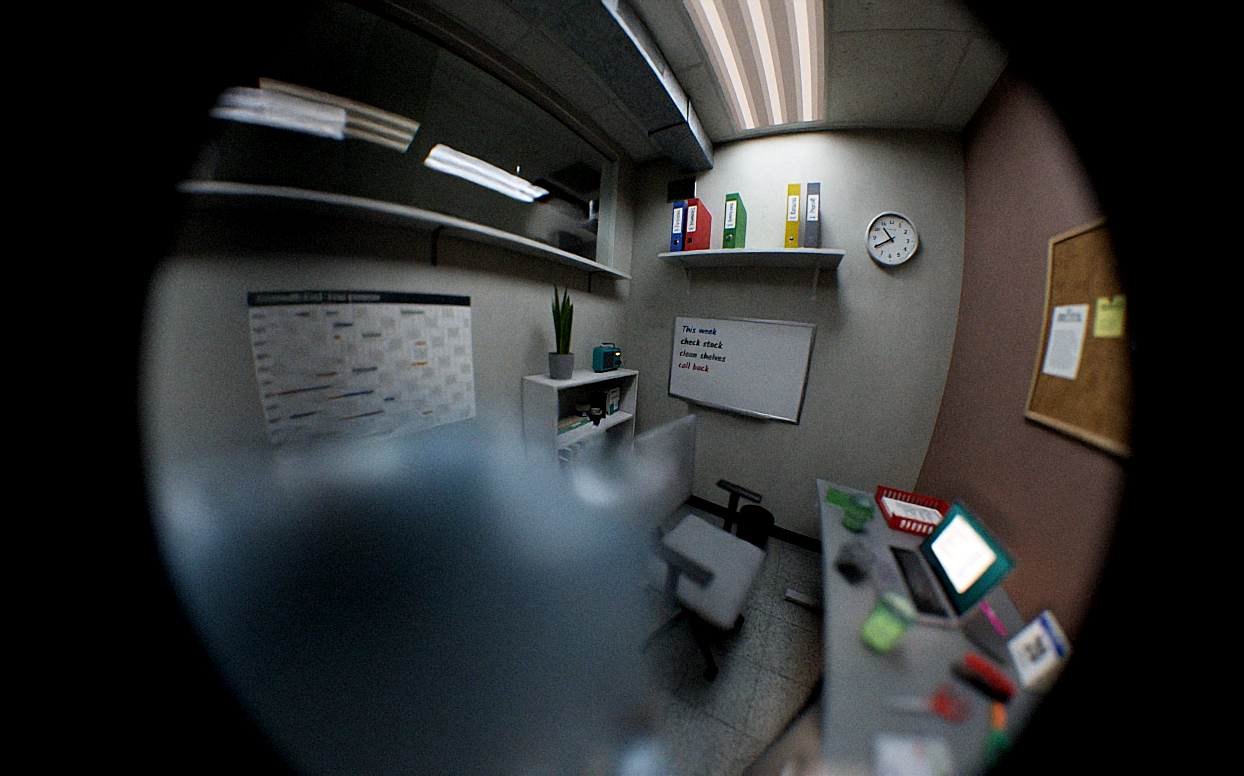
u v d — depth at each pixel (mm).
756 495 1136
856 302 1277
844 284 1296
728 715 736
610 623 66
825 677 376
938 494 947
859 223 1178
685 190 1710
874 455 1329
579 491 85
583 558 67
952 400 969
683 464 1164
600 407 1824
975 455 733
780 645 1003
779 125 1223
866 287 1230
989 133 509
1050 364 385
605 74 876
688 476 1222
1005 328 611
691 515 1311
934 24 334
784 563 1515
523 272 1296
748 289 1618
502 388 1327
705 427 1949
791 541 1685
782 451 1656
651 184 1853
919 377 1134
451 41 638
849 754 228
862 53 606
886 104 802
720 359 1794
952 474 870
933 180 883
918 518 789
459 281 1029
